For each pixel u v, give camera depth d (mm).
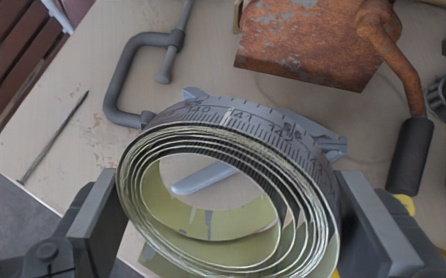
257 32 332
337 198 76
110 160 408
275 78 384
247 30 335
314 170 70
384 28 268
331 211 70
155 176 108
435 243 292
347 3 261
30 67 901
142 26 463
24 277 72
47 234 1238
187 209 115
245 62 384
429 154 316
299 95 369
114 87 421
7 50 841
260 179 77
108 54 463
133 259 361
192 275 120
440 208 300
